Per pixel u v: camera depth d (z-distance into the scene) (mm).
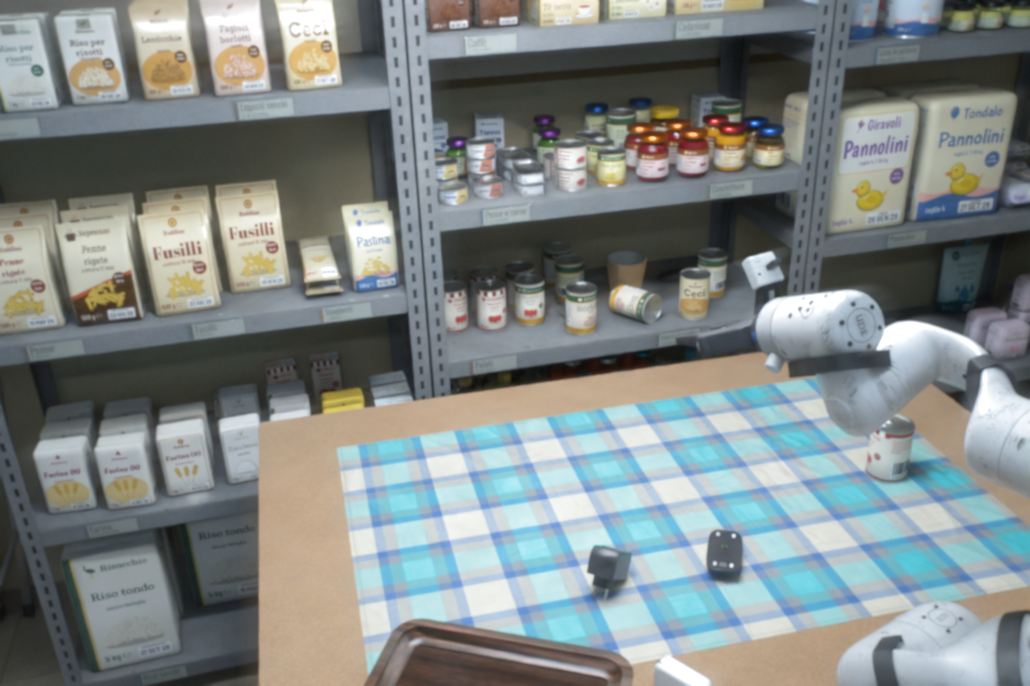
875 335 1008
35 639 2638
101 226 1987
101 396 2539
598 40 2003
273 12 2254
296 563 1656
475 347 2297
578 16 2004
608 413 2072
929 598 1531
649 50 2519
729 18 2055
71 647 2295
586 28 1986
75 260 1976
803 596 1543
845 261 2954
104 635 2343
